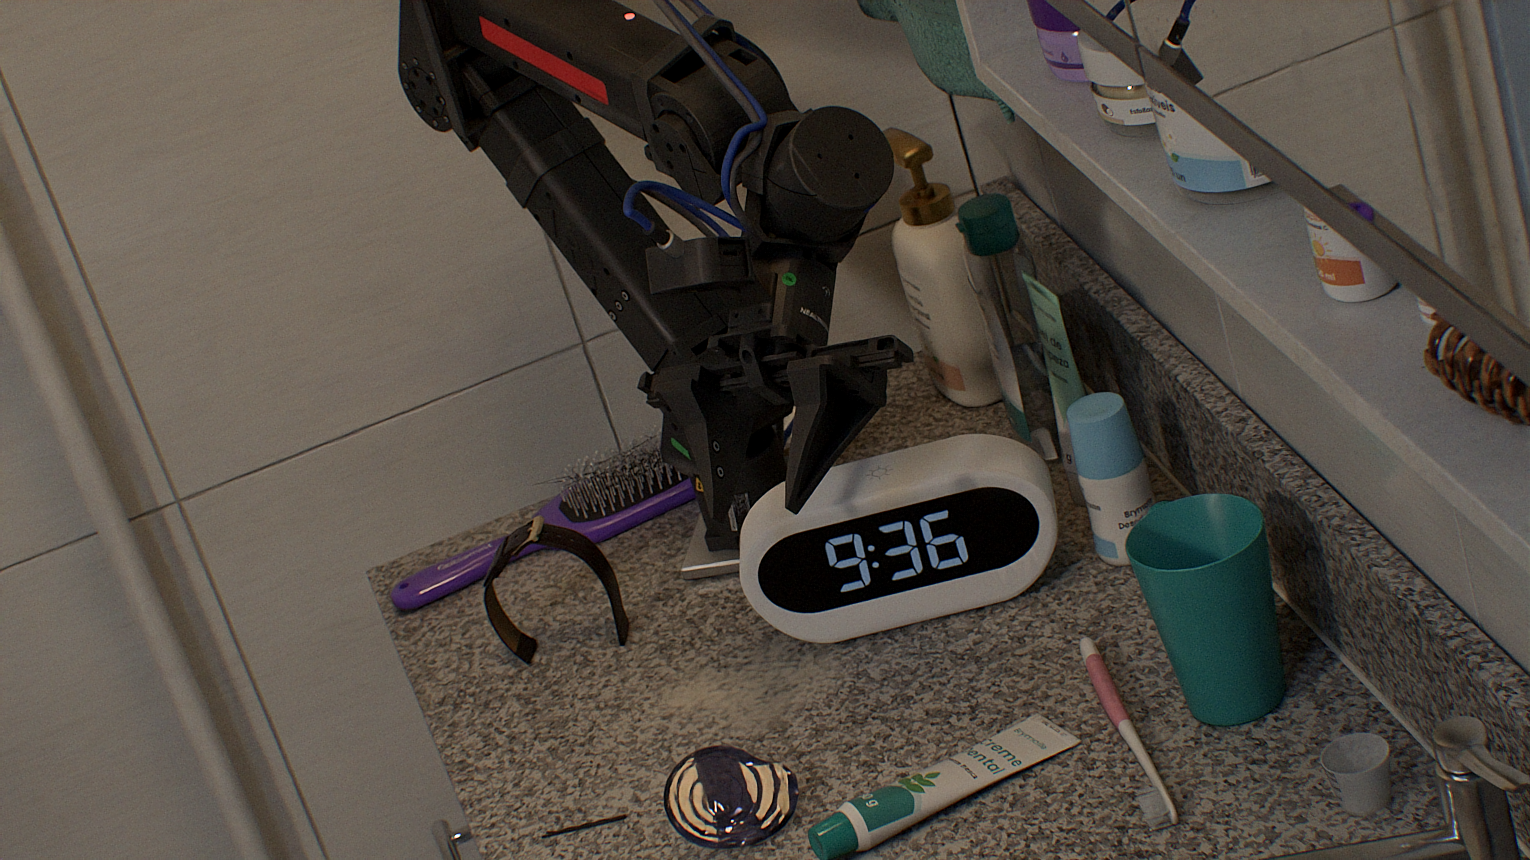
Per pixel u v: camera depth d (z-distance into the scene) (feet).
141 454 7.716
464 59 7.036
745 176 6.371
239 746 8.061
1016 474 6.620
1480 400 4.340
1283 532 6.341
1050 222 7.411
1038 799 6.148
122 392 7.648
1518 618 5.466
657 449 7.638
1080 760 6.217
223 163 7.513
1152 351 6.781
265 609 7.947
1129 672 6.421
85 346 7.583
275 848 8.191
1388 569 5.873
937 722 6.453
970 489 6.624
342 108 7.542
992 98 6.458
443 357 7.833
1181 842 5.921
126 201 7.483
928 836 6.143
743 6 7.715
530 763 6.724
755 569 6.701
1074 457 6.688
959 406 7.508
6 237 7.302
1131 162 5.327
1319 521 6.084
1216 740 6.154
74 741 7.937
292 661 8.017
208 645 7.940
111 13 7.317
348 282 7.699
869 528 6.670
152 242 7.535
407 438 7.885
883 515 6.657
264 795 8.129
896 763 6.372
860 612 6.747
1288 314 4.762
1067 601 6.695
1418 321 4.644
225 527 7.841
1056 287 7.338
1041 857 5.995
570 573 7.340
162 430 7.708
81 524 7.739
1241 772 6.049
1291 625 6.407
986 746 6.287
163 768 8.027
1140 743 6.150
